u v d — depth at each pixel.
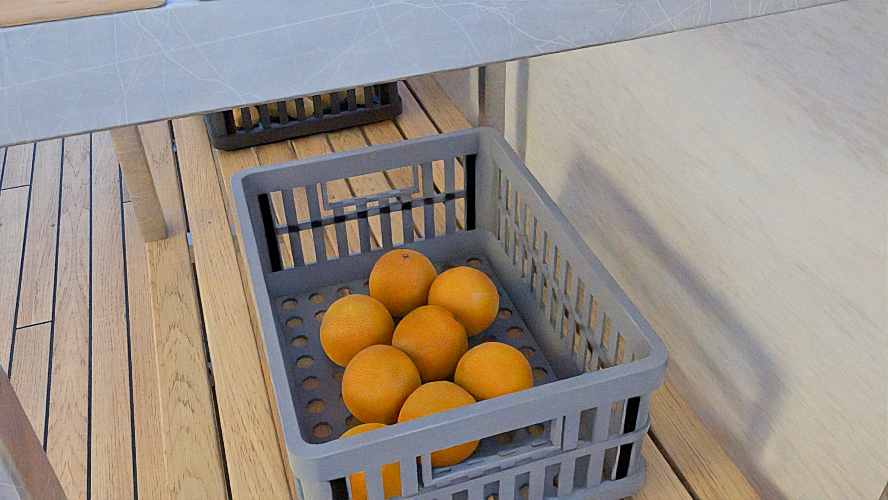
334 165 0.885
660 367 0.625
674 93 0.776
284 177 0.874
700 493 0.731
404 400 0.750
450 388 0.727
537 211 0.821
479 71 1.094
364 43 0.209
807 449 0.702
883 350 0.593
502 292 0.949
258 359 0.879
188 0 0.190
